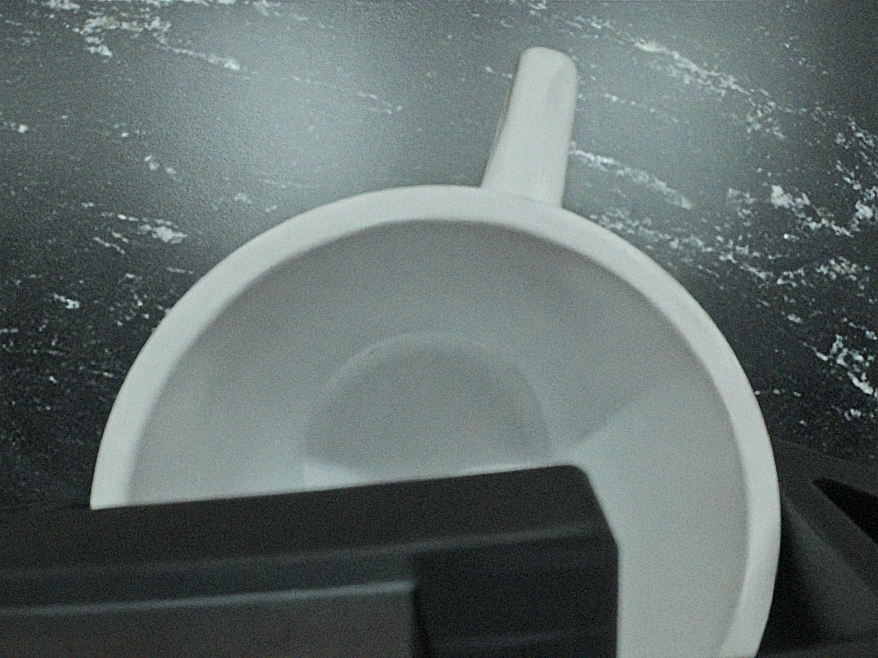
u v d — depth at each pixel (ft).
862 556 0.207
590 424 0.412
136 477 0.238
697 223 0.567
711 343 0.249
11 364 0.522
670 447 0.307
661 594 0.300
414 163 0.556
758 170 0.575
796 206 0.575
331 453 0.512
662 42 0.579
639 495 0.347
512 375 0.518
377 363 0.518
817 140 0.581
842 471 0.259
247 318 0.268
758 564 0.243
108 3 0.550
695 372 0.257
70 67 0.544
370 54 0.561
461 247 0.281
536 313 0.355
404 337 0.511
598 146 0.567
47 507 0.235
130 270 0.534
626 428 0.355
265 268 0.241
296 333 0.339
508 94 0.397
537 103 0.301
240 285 0.240
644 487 0.341
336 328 0.387
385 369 0.519
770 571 0.244
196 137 0.546
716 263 0.566
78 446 0.521
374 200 0.245
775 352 0.563
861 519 0.247
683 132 0.573
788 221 0.573
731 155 0.574
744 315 0.564
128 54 0.548
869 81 0.590
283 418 0.425
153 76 0.548
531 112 0.299
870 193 0.581
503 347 0.480
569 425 0.456
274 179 0.547
